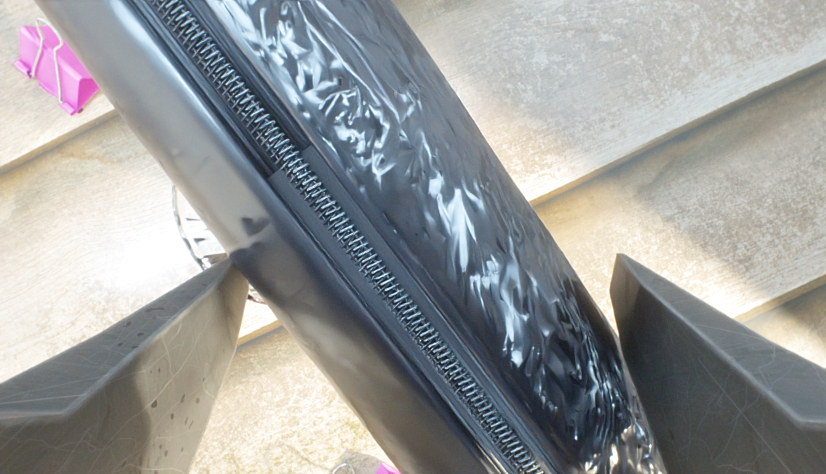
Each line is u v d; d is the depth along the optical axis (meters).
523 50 0.393
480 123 0.395
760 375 0.080
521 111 0.395
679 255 0.399
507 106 0.395
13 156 0.394
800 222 0.399
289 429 0.403
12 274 0.398
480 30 0.393
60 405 0.075
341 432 0.403
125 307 0.399
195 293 0.106
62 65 0.366
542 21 0.393
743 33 0.393
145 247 0.397
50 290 0.398
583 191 0.397
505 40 0.393
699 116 0.396
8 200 0.396
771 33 0.393
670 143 0.396
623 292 0.119
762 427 0.078
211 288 0.109
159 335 0.093
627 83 0.394
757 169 0.397
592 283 0.400
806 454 0.070
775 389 0.077
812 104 0.396
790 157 0.397
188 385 0.103
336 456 0.404
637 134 0.396
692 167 0.397
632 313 0.113
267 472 0.404
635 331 0.113
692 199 0.398
